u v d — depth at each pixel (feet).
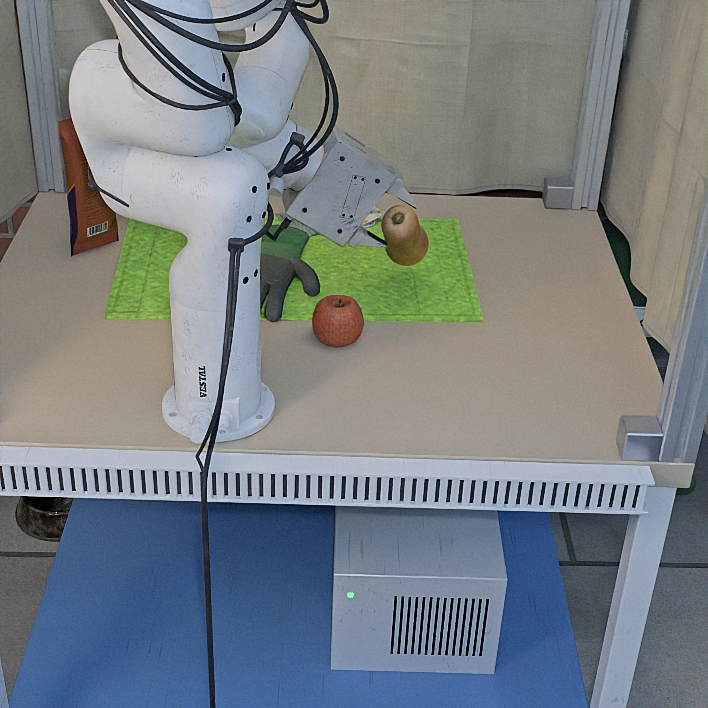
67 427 4.249
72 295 5.044
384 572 5.442
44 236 5.493
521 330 4.930
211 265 3.872
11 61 5.432
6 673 6.642
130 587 6.185
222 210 3.748
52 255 5.339
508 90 5.837
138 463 4.104
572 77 5.747
